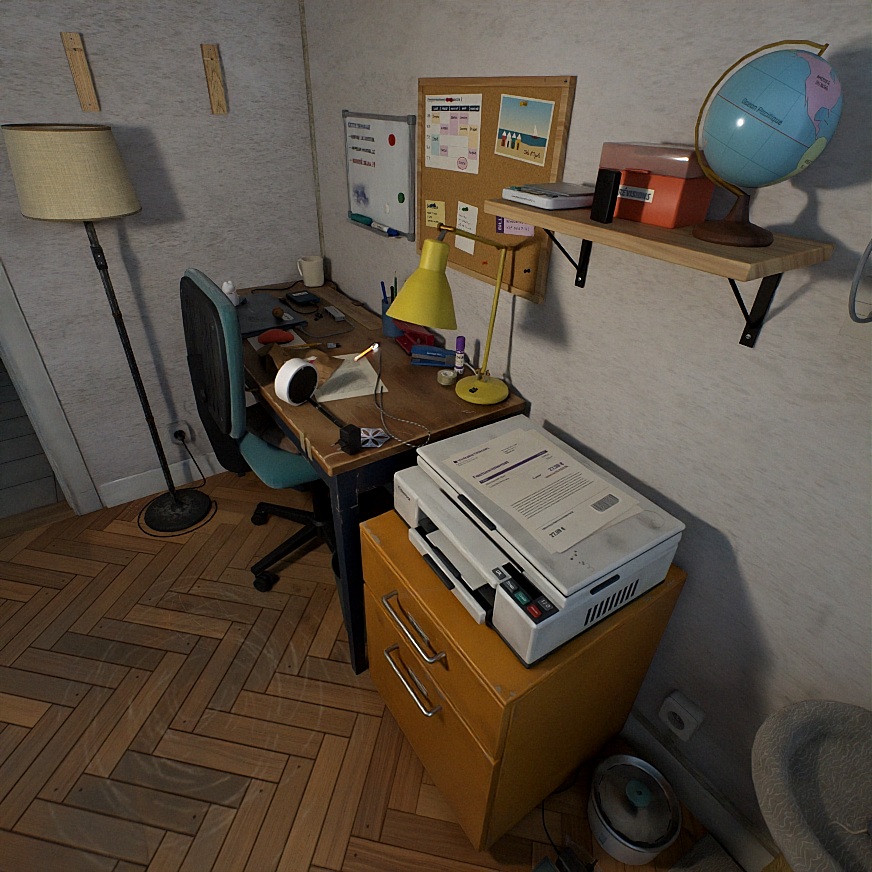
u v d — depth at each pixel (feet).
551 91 3.046
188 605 5.215
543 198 2.595
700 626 3.327
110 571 5.547
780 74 1.756
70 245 5.018
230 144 5.389
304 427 3.573
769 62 1.790
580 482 3.115
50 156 3.949
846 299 2.198
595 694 3.226
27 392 5.331
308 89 5.509
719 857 3.537
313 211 6.190
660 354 3.001
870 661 2.537
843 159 2.074
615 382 3.325
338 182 5.621
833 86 1.754
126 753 4.035
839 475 2.414
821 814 2.150
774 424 2.588
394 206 4.791
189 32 4.795
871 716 2.399
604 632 2.802
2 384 8.881
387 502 6.650
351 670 4.684
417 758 4.077
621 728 4.100
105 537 5.963
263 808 3.756
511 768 2.941
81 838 3.569
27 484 6.685
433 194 4.246
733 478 2.850
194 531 6.094
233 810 3.739
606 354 3.320
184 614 5.124
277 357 4.091
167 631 4.956
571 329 3.501
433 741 3.482
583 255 3.222
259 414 4.840
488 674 2.572
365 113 4.724
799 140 1.799
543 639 2.511
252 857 3.513
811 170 2.170
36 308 5.093
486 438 3.499
